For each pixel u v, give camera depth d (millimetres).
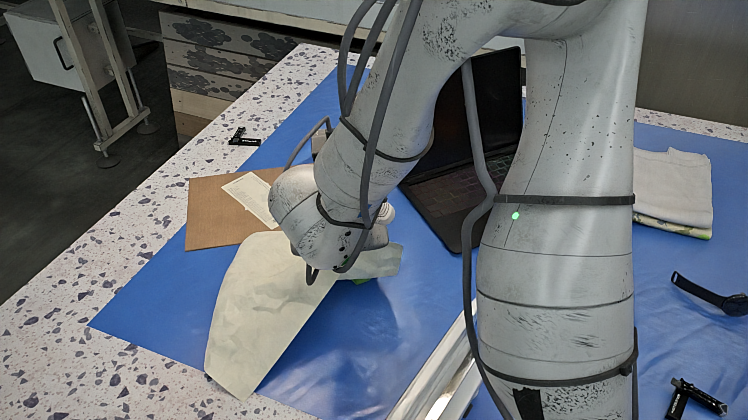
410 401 619
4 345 889
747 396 826
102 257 1026
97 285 978
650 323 919
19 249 2229
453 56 324
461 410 683
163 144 2752
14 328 912
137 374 850
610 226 311
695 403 817
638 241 1057
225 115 1376
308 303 852
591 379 310
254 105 1410
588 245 307
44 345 888
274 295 848
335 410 805
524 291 314
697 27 1485
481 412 804
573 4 294
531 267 312
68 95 3083
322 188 474
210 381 840
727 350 883
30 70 2603
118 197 2459
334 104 1413
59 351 880
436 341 891
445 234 1052
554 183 322
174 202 1138
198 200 1137
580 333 308
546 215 317
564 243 308
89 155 2684
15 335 902
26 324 918
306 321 920
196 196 1147
